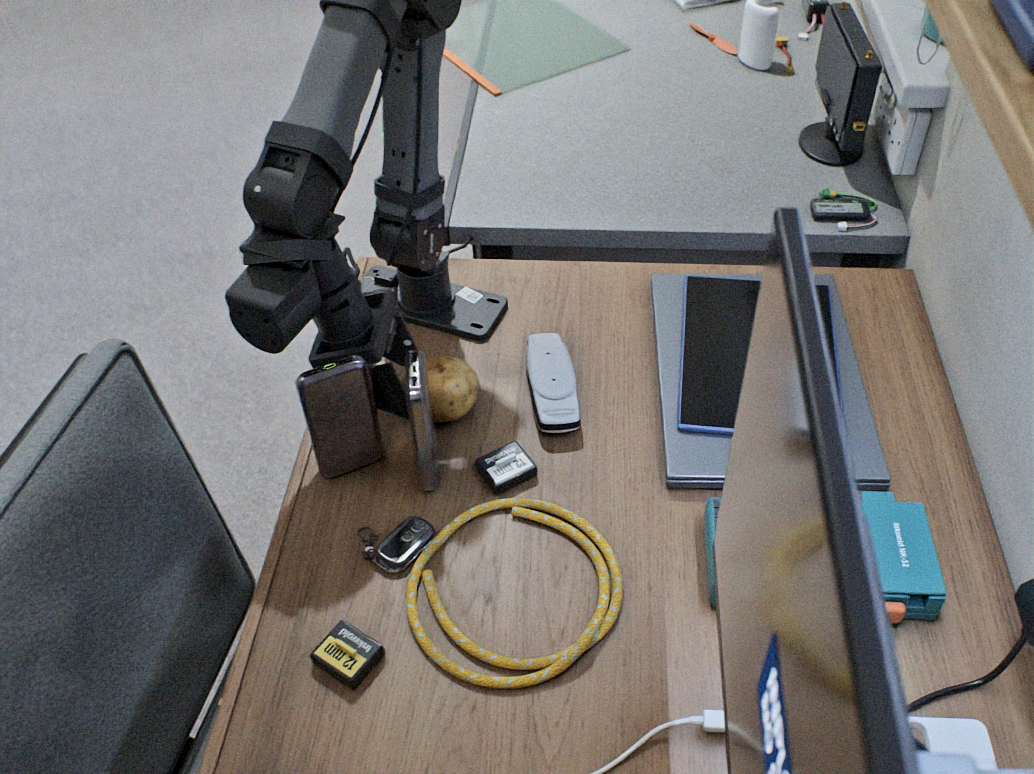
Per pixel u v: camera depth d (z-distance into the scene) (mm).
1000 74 431
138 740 990
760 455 561
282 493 1951
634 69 1553
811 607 420
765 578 532
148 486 977
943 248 1114
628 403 1072
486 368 1117
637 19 1675
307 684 850
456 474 1009
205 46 3314
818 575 409
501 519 967
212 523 1101
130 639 971
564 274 1231
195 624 1074
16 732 817
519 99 1498
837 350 1089
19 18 3511
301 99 869
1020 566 886
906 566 864
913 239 1222
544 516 956
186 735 1099
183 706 1066
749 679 573
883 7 1250
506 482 982
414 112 999
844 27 1276
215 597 1121
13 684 810
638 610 891
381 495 993
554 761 796
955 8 478
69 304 2382
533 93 1510
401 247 1078
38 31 3433
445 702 834
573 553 937
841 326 1116
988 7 476
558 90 1514
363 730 819
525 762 796
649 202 1300
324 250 891
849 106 1248
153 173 2777
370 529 959
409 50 926
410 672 855
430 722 822
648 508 971
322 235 896
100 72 3208
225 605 1147
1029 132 397
